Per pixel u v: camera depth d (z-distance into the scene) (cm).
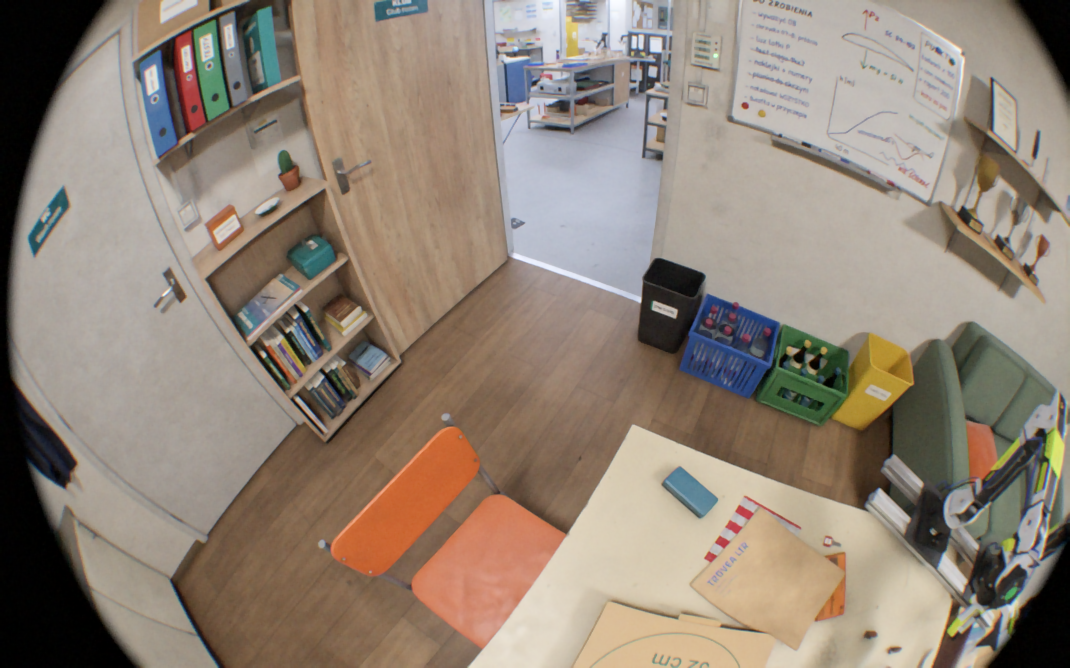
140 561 45.2
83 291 36.1
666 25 624.1
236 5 42.6
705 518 61.5
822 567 47.4
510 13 613.1
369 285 153.4
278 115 96.3
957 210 77.2
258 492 122.8
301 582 96.4
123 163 41.9
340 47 90.5
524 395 170.4
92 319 41.9
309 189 105.8
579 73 461.2
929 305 106.6
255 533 107.0
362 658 77.7
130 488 54.0
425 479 68.8
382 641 85.7
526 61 525.5
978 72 36.6
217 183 84.6
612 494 66.8
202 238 86.1
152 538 59.5
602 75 462.8
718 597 48.8
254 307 108.8
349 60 96.9
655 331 180.4
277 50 80.2
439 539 121.2
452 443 72.8
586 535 60.9
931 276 100.0
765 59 95.6
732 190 139.3
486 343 193.0
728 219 148.6
